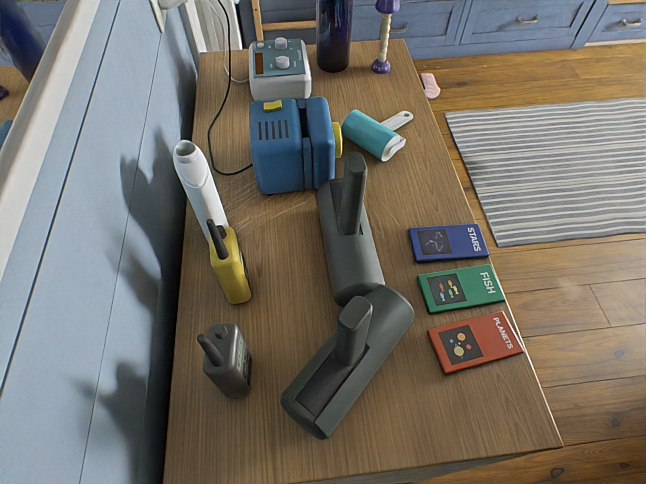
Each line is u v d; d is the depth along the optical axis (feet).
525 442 1.588
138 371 1.577
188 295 1.935
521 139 6.580
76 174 1.264
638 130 6.690
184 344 1.805
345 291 1.719
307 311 1.889
